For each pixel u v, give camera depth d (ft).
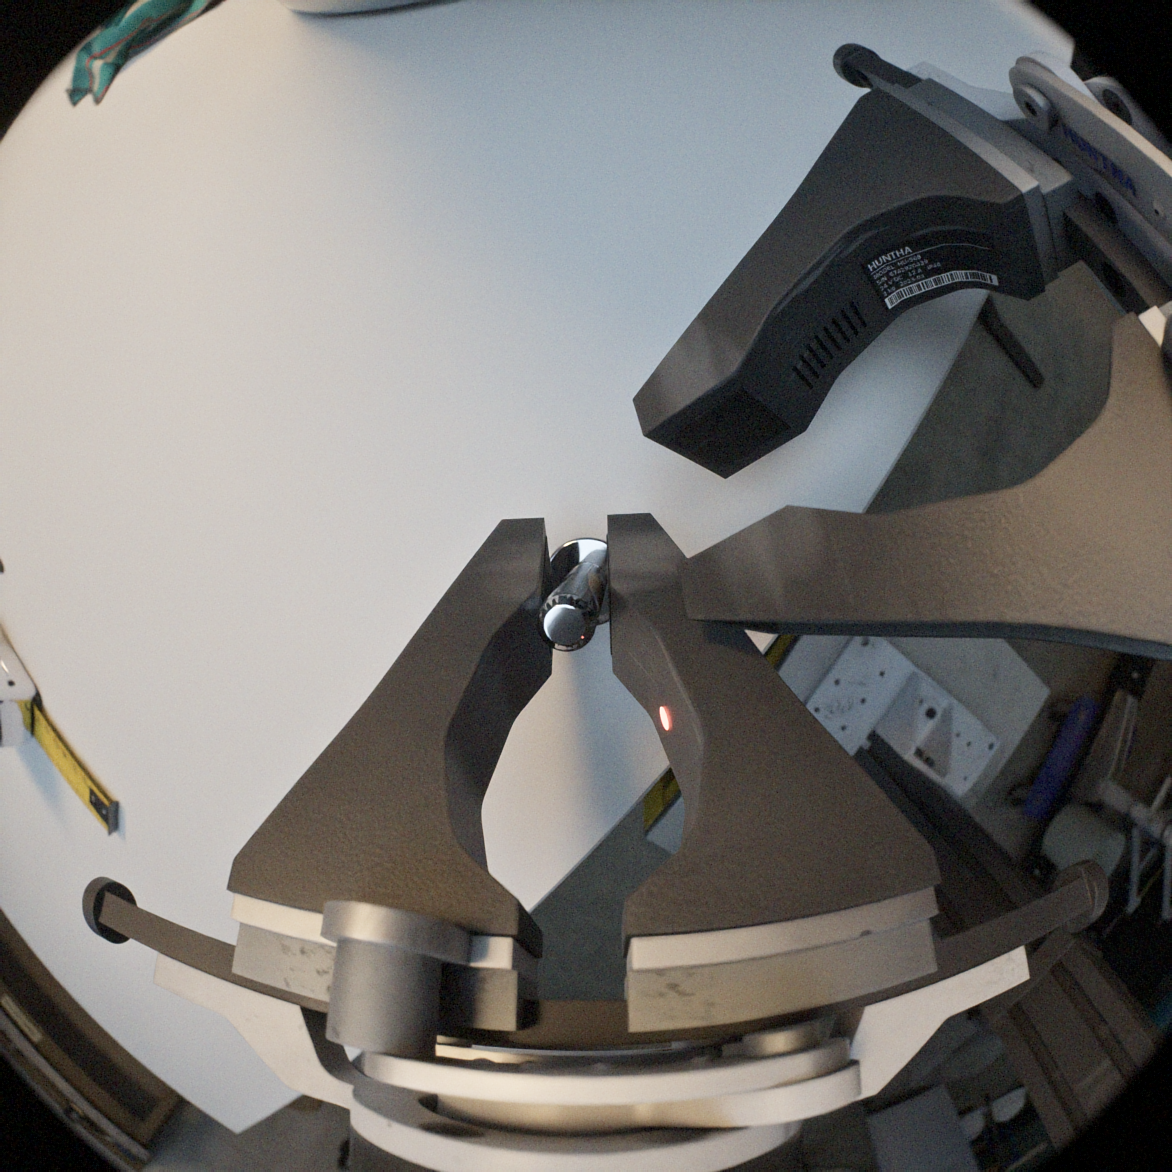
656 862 3.300
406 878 0.193
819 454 0.431
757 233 0.403
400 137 0.410
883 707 1.436
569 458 0.451
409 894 0.188
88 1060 2.223
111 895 0.187
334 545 0.480
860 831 0.193
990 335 2.574
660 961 0.168
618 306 0.427
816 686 1.464
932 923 0.782
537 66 0.384
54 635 0.549
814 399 0.295
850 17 0.321
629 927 0.177
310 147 0.416
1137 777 2.871
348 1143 2.221
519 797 0.502
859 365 0.414
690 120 0.386
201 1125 2.633
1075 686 2.849
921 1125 2.887
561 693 0.482
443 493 0.464
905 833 0.188
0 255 0.466
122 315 0.464
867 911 0.170
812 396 0.292
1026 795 2.795
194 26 0.363
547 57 0.380
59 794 0.612
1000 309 2.526
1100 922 3.128
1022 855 3.084
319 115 0.407
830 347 0.272
